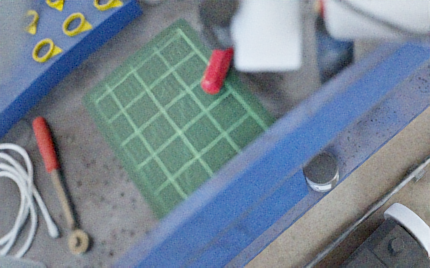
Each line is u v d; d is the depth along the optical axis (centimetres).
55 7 66.2
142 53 63.3
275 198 94.0
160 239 43.8
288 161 53.8
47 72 58.8
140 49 63.5
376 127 131.1
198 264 89.6
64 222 56.2
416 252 120.4
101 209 56.8
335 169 117.9
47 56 62.7
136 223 56.3
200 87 61.5
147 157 58.6
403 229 120.6
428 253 125.7
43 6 66.7
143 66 62.6
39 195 57.3
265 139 46.8
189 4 66.1
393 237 120.0
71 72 62.9
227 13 36.9
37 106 61.3
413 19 34.0
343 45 50.2
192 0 66.3
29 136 59.9
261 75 62.3
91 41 61.6
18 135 60.0
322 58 53.7
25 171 58.3
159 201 56.9
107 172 58.3
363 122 131.5
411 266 121.2
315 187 122.2
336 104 50.4
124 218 56.5
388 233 120.4
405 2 33.5
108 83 61.9
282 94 61.4
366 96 55.8
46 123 59.0
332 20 36.6
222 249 94.2
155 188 57.4
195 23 65.0
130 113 60.5
